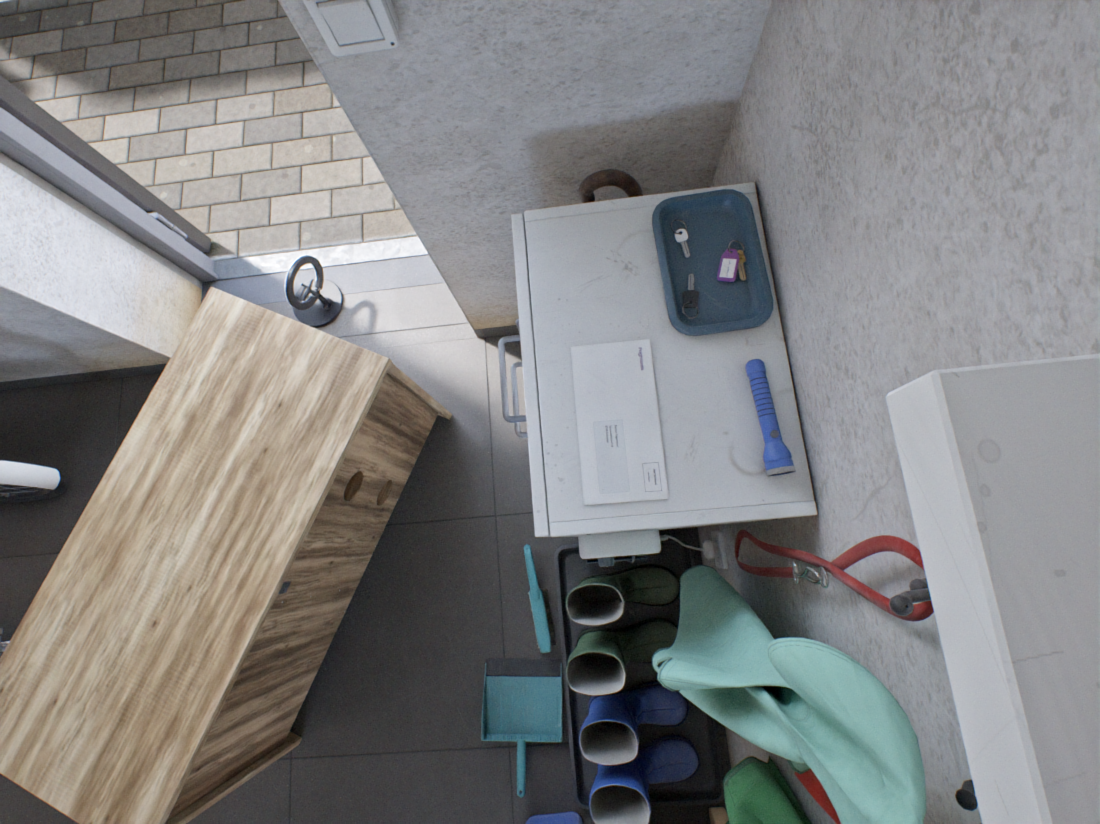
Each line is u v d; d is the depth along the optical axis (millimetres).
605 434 747
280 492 1106
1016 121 346
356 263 1839
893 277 494
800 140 654
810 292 668
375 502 1436
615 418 751
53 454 1788
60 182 1353
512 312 1572
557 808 1435
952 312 421
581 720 1473
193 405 1165
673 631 1455
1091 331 309
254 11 2119
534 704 1490
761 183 795
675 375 758
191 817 1115
